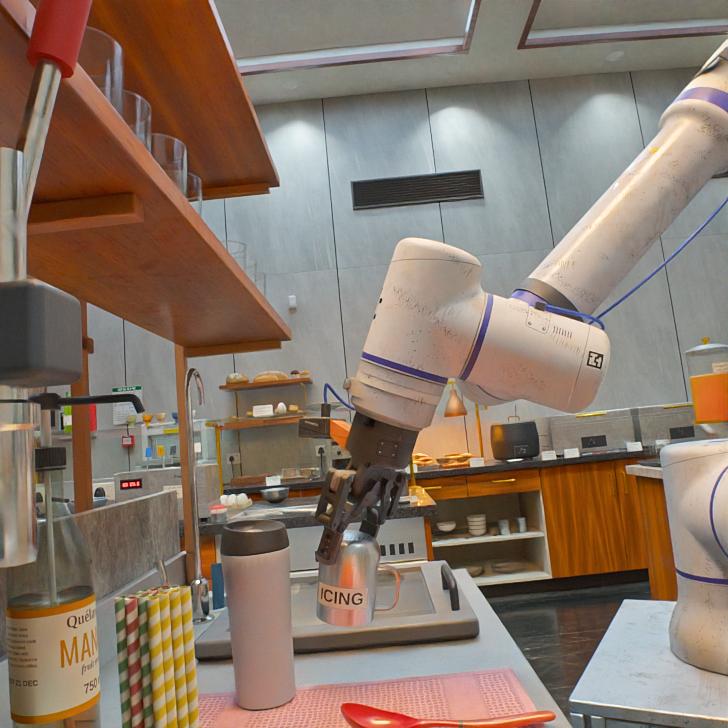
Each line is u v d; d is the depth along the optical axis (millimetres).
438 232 4990
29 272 620
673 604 987
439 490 4008
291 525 2161
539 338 597
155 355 4904
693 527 748
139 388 4863
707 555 740
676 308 4858
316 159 5102
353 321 4904
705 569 742
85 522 781
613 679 728
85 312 888
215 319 930
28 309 211
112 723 580
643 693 681
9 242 228
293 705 587
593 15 4608
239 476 4757
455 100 5147
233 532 604
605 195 802
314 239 5006
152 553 997
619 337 4837
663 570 2680
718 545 701
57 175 418
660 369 4794
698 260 4908
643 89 5124
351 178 5071
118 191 454
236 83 860
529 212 4996
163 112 915
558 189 5017
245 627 589
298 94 5087
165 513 1077
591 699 682
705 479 736
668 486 802
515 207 5004
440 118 5127
